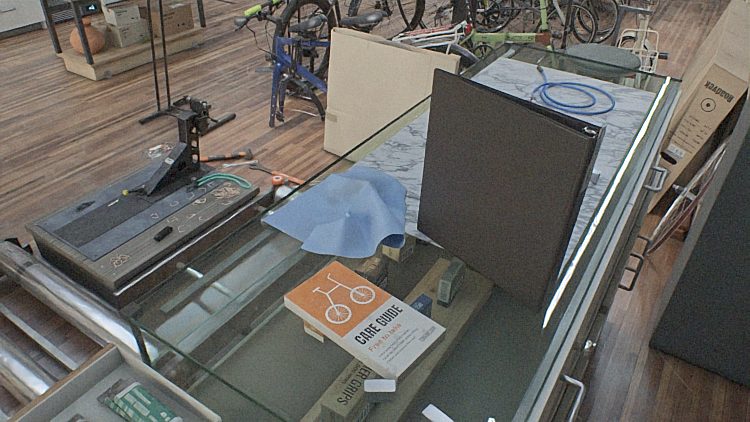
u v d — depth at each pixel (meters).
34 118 3.413
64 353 1.916
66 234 2.183
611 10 5.929
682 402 1.822
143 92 3.777
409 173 1.086
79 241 2.149
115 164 2.980
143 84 3.891
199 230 2.276
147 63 4.230
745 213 1.606
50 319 2.044
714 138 3.184
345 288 0.789
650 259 2.442
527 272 0.767
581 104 1.387
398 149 1.164
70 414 0.678
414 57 2.612
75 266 2.149
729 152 1.743
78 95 3.713
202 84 3.915
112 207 2.345
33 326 2.012
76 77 3.972
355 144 3.001
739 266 1.692
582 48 2.562
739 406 1.811
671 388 1.868
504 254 0.790
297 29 2.989
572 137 0.630
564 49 3.794
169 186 2.484
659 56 3.558
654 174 1.725
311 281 0.799
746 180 1.561
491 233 0.794
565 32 3.730
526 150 0.689
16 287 2.177
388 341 0.710
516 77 1.525
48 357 1.898
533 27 5.293
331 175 1.059
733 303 1.760
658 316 2.049
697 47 4.981
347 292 0.782
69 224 2.237
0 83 3.857
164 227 2.250
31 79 3.926
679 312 1.885
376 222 0.890
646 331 2.084
